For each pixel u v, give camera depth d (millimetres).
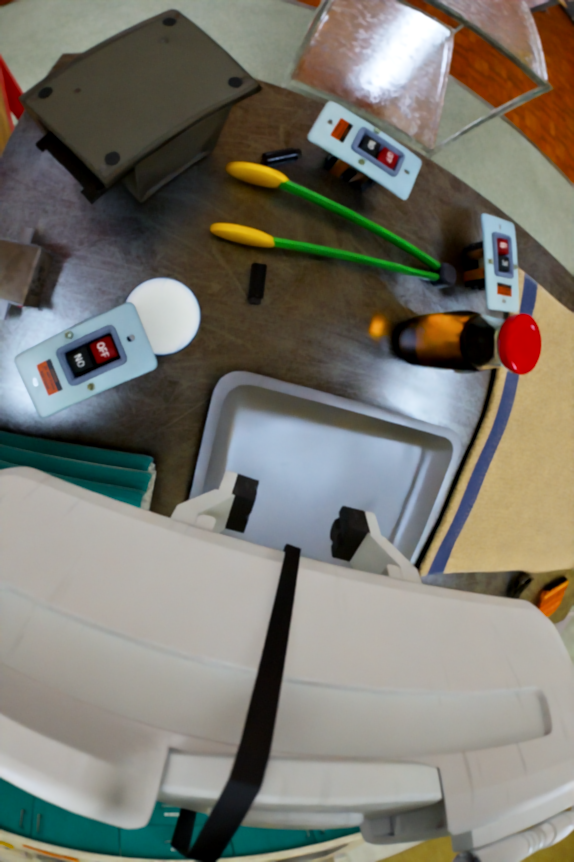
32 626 51
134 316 225
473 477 398
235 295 279
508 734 55
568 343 394
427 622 81
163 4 593
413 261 310
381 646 71
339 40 651
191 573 75
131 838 750
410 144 1039
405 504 384
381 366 332
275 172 233
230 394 277
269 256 276
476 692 64
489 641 79
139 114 139
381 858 1067
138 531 80
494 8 269
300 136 248
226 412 287
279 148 248
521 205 1234
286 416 318
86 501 82
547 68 991
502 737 54
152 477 261
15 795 694
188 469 311
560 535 518
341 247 289
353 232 288
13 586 54
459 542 428
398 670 66
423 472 373
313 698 58
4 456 207
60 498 79
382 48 682
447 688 64
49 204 213
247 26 729
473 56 924
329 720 55
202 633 62
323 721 54
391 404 347
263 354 300
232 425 304
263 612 72
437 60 725
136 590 66
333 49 663
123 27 608
